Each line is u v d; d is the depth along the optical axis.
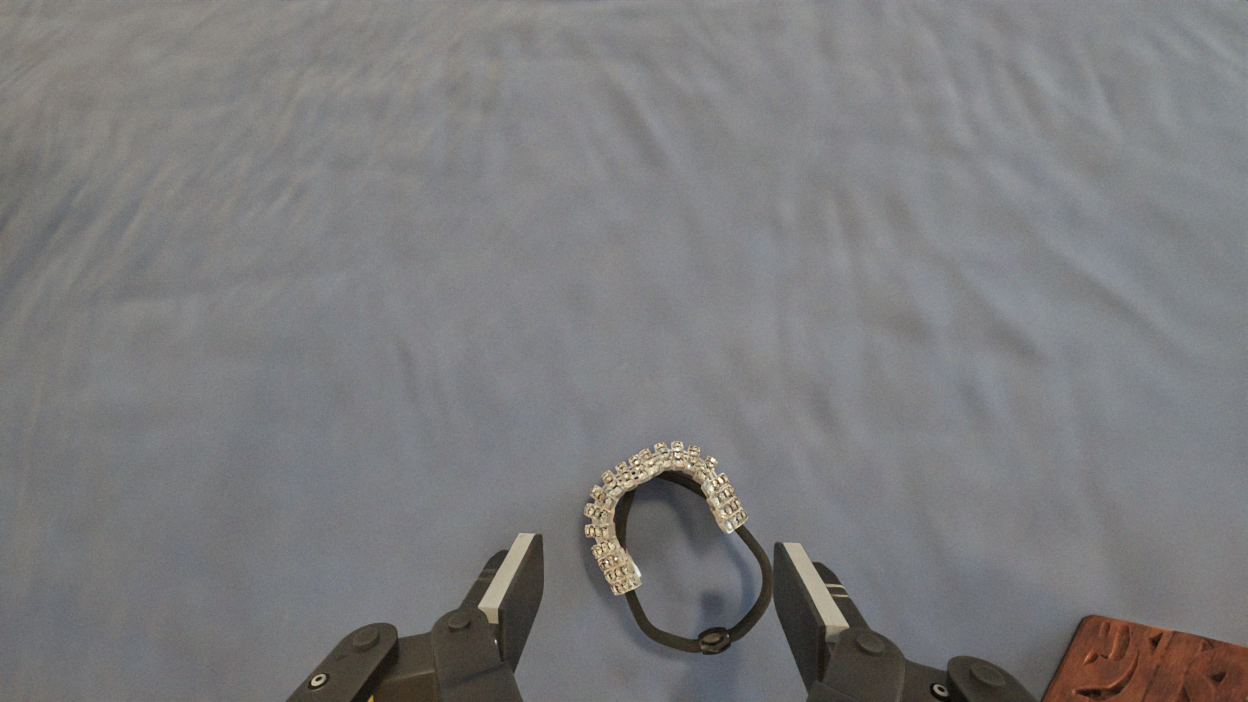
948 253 0.226
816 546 0.186
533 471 0.210
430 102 0.307
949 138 0.250
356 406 0.232
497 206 0.269
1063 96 0.251
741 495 0.196
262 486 0.223
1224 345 0.196
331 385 0.238
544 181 0.271
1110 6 0.270
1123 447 0.186
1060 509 0.181
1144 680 0.137
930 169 0.244
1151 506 0.178
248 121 0.322
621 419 0.214
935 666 0.168
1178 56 0.252
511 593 0.113
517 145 0.284
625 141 0.275
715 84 0.284
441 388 0.231
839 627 0.100
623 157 0.271
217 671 0.195
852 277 0.227
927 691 0.088
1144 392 0.193
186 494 0.226
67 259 0.293
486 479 0.211
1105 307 0.208
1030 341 0.206
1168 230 0.217
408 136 0.298
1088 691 0.150
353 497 0.216
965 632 0.170
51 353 0.267
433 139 0.294
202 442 0.235
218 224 0.289
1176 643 0.136
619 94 0.290
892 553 0.182
